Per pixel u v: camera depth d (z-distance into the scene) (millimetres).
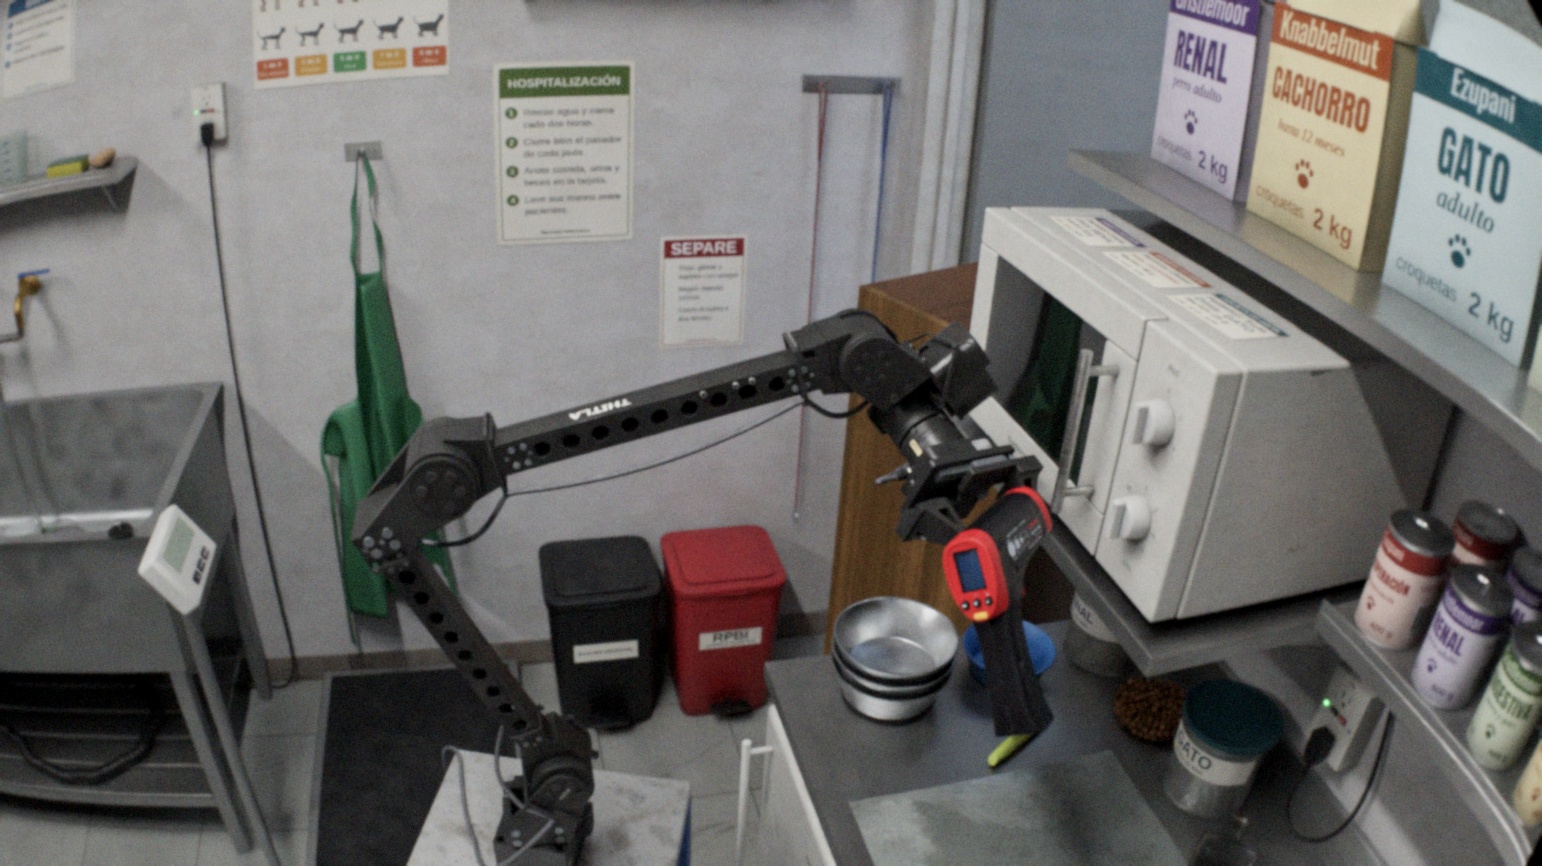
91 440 2169
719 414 958
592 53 2133
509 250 2284
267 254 2144
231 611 2507
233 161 2033
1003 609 858
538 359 2416
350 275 2216
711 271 2420
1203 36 1079
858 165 2389
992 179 2345
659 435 2581
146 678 2296
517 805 1100
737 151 2308
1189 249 1122
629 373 2488
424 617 988
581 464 2565
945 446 958
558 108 2167
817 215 2422
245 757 2364
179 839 2087
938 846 1188
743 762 1466
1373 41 813
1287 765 1222
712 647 2547
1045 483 1122
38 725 2064
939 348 992
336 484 2428
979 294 1249
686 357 2505
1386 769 1049
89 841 2001
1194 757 1201
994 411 1232
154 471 2246
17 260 1964
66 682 2224
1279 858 1148
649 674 2551
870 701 1355
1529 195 659
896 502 2005
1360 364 862
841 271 2500
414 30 2015
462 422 943
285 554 2476
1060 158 2357
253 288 2169
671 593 2557
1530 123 638
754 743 2580
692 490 2674
